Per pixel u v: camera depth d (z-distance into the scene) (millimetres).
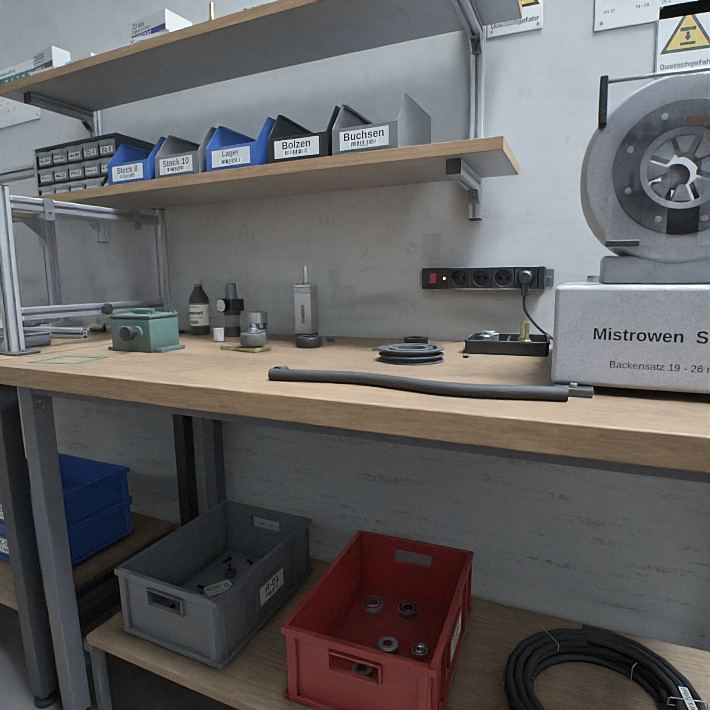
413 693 848
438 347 971
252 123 1426
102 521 1499
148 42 1194
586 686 975
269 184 1216
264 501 1608
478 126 1146
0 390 1076
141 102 1583
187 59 1262
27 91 1436
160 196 1358
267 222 1452
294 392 708
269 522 1612
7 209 1077
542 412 588
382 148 1002
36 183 1685
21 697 1231
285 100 1372
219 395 744
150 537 1590
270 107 1394
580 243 1121
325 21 1085
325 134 1052
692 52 979
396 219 1291
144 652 1082
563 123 1099
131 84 1414
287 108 1373
